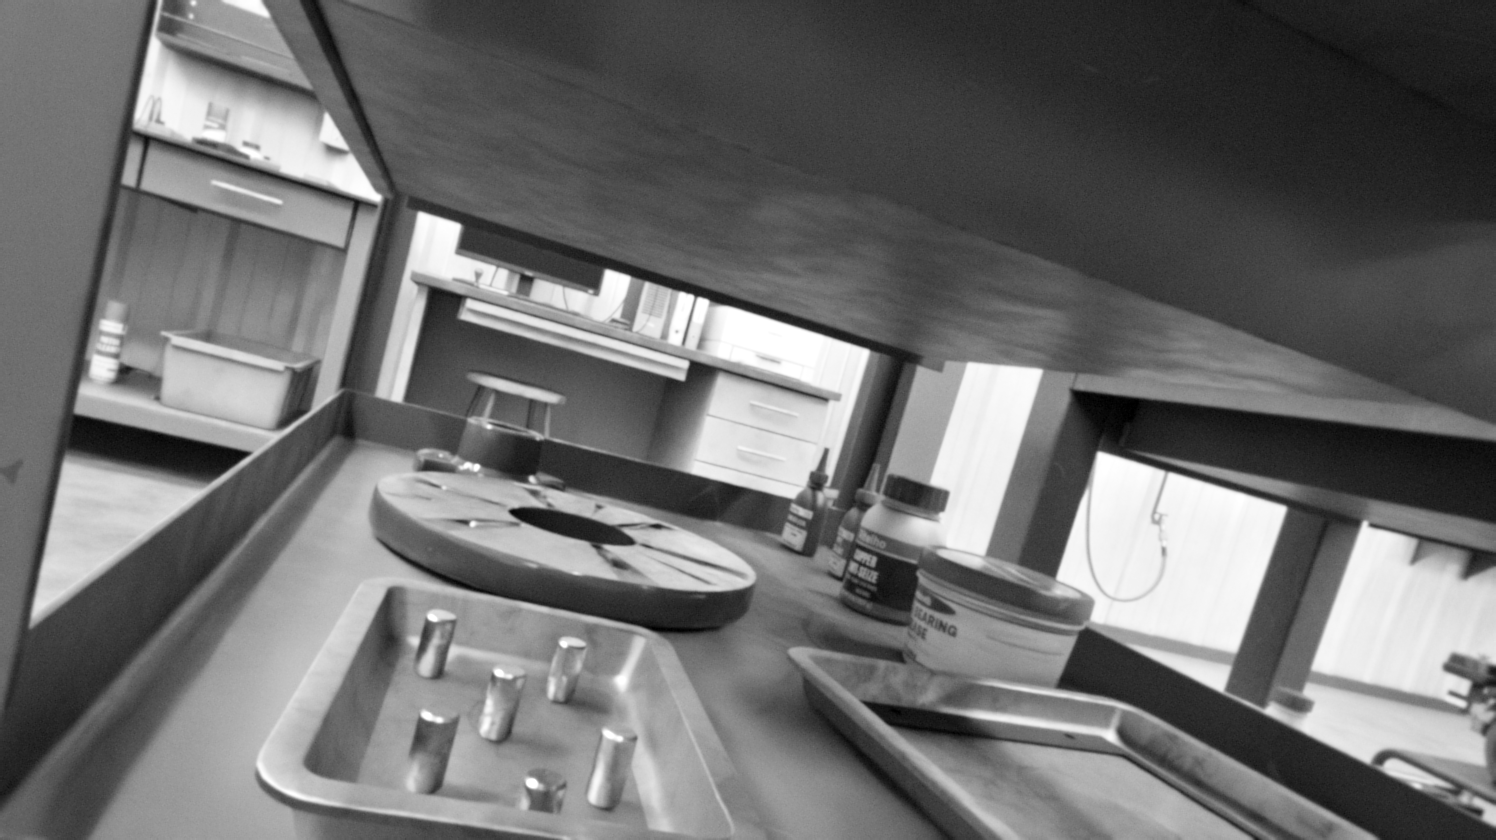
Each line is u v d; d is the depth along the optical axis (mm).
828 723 464
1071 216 328
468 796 288
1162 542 4131
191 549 379
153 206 2995
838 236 435
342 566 500
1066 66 317
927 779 358
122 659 313
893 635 711
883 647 662
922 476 3522
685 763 314
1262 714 544
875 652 640
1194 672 4066
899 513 752
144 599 322
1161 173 335
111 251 2969
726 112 289
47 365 132
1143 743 554
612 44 276
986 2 305
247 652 358
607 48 276
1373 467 820
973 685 532
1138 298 390
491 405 2864
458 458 831
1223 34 332
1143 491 4232
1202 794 504
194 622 372
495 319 2662
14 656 137
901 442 3470
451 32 264
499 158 476
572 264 3077
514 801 293
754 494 1045
